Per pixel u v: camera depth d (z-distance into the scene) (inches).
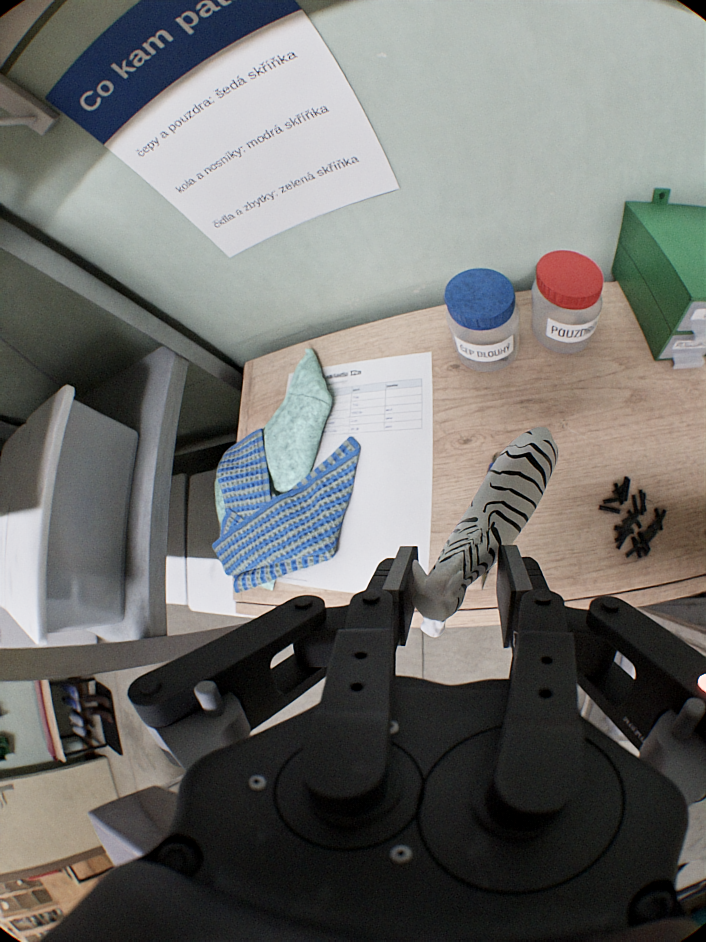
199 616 57.79
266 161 8.83
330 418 17.55
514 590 3.45
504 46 3.81
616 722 2.02
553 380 13.38
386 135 8.01
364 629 2.84
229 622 54.72
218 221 11.31
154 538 14.98
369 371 17.27
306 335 20.20
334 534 15.33
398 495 15.19
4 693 48.75
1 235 6.78
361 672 2.26
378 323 17.80
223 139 7.58
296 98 6.39
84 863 58.39
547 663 2.07
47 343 16.54
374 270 15.04
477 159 8.63
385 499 15.39
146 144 6.89
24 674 7.27
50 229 8.87
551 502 12.45
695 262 6.96
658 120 4.09
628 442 11.46
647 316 10.80
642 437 11.20
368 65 5.26
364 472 16.10
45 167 5.90
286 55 4.72
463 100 6.26
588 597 11.21
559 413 13.01
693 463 9.89
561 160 7.74
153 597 14.22
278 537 15.75
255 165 8.94
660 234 7.72
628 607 2.55
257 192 10.19
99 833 23.61
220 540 17.31
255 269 14.51
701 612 23.11
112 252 11.53
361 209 11.45
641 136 5.19
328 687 2.13
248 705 2.75
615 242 10.95
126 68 3.60
